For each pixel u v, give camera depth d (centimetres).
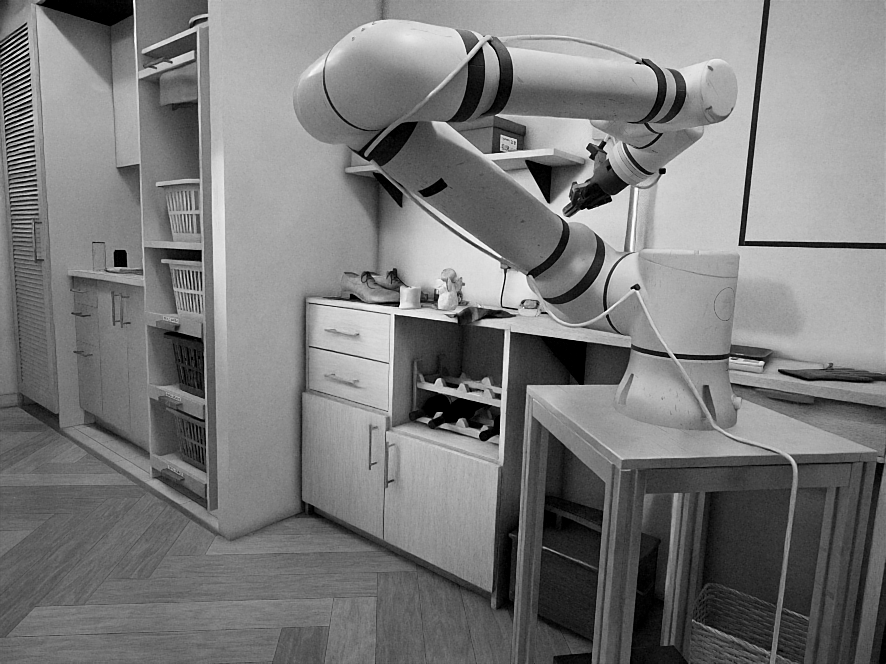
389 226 241.5
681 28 162.1
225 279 193.2
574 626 155.9
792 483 78.2
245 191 195.1
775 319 153.2
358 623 163.4
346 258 233.8
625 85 84.4
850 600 85.8
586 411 98.3
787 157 148.4
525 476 116.4
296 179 210.6
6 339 352.3
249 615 165.2
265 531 213.8
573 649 155.8
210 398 221.2
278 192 205.3
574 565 154.4
